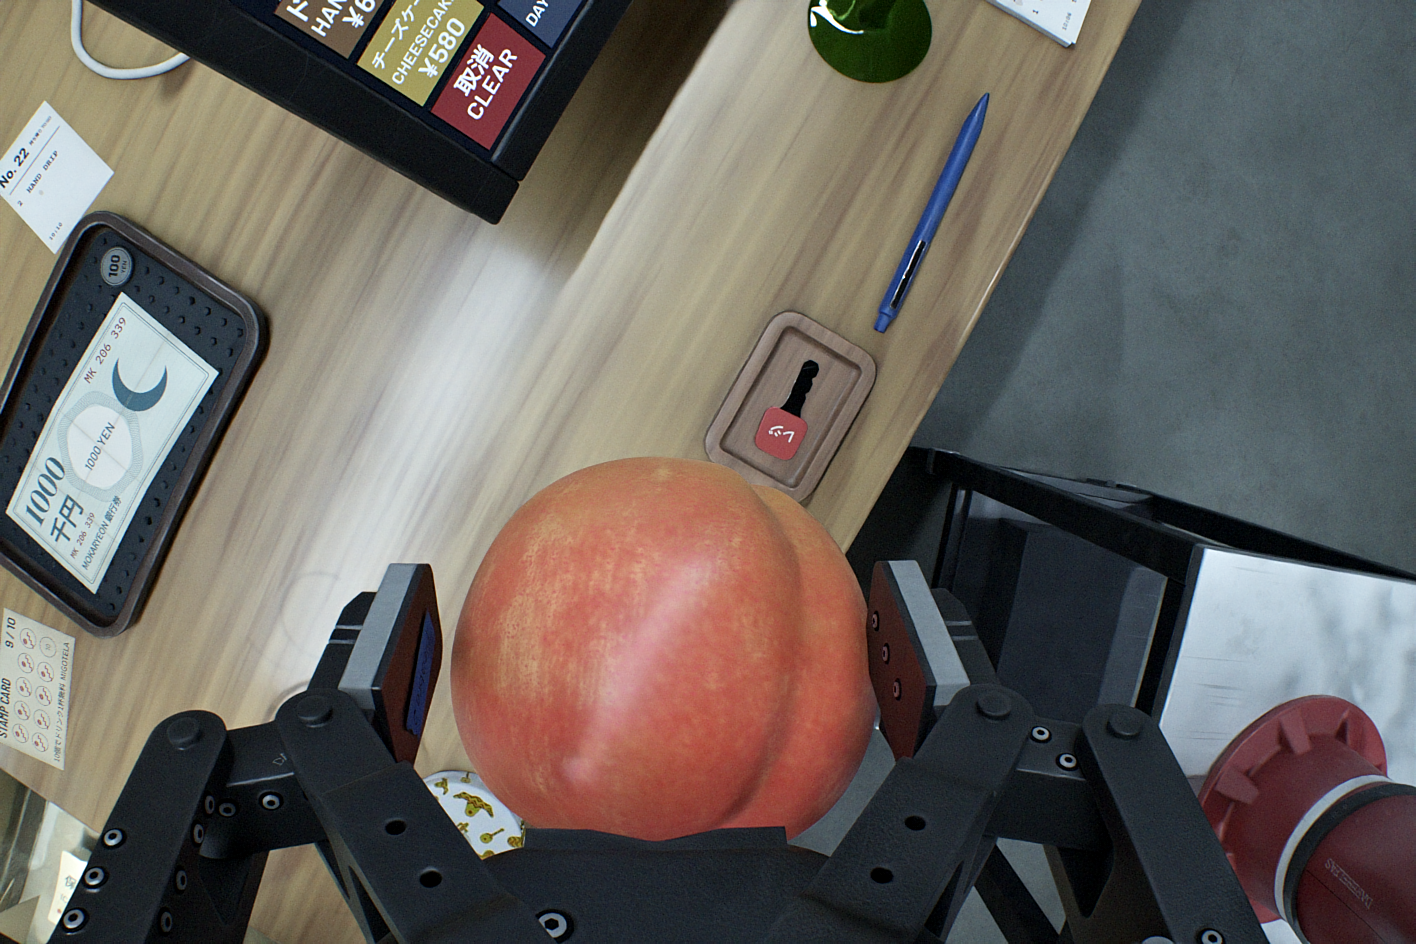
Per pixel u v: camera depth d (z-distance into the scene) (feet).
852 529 1.590
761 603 0.507
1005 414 4.568
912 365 1.555
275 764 0.393
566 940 0.307
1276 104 4.390
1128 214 4.450
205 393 1.492
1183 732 2.111
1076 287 4.493
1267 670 2.101
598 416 1.545
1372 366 4.627
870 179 1.509
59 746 1.584
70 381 1.455
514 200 1.489
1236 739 2.117
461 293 1.506
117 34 1.403
